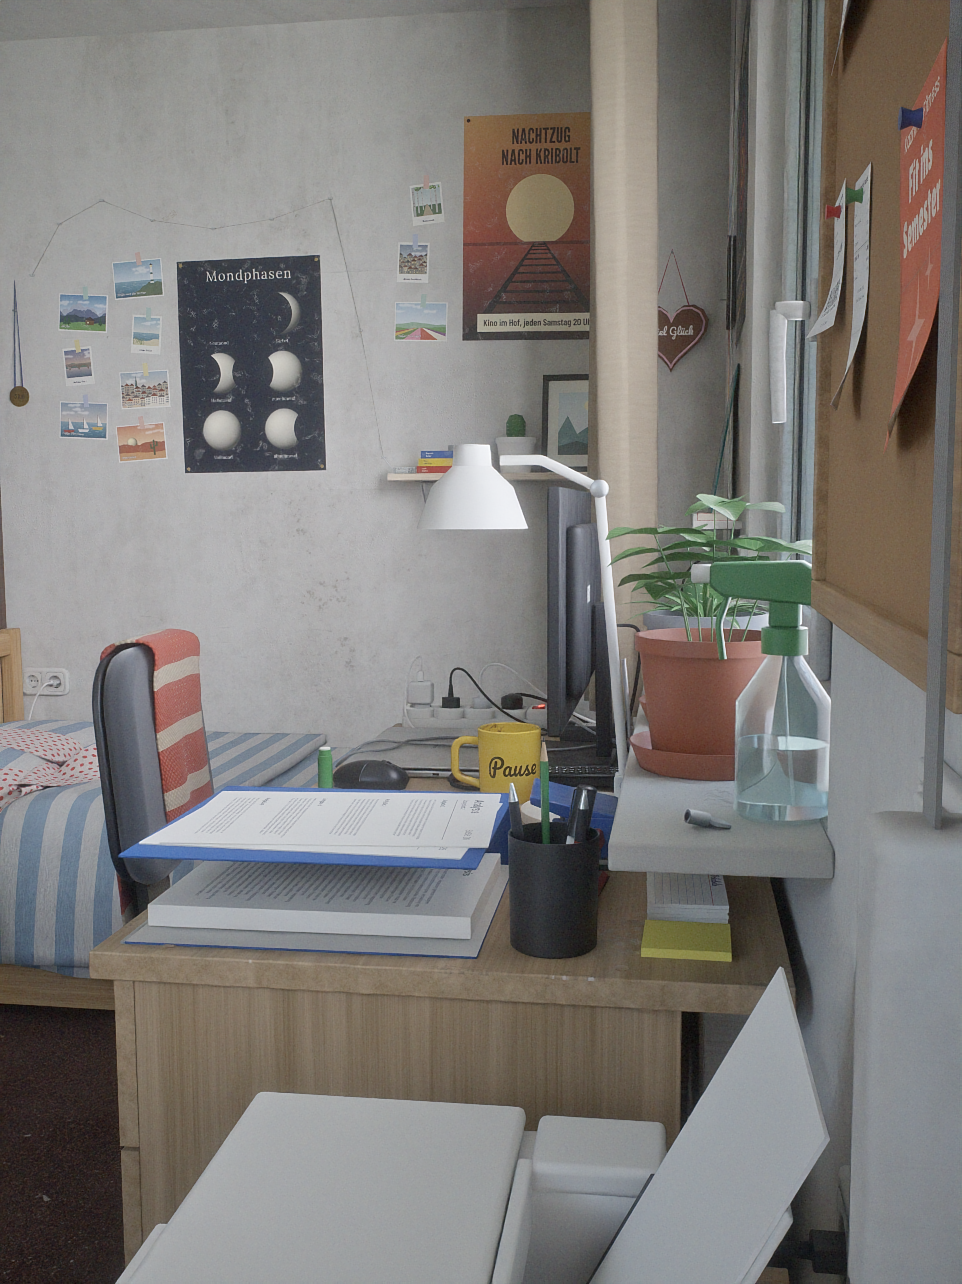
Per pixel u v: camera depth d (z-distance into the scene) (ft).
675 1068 3.428
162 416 11.922
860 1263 1.336
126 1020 3.667
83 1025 9.107
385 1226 2.444
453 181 11.287
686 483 11.254
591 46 7.706
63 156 11.804
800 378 6.406
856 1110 1.377
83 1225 6.551
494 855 4.293
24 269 11.976
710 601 4.524
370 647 11.850
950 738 1.697
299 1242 2.392
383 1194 2.559
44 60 11.736
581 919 3.533
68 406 12.049
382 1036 3.546
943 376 1.272
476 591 11.642
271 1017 3.591
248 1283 2.265
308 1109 2.924
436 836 3.790
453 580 11.664
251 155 11.537
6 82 11.813
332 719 11.979
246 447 11.821
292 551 11.867
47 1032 8.987
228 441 11.844
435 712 7.218
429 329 11.454
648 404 8.124
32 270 11.965
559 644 5.375
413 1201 2.532
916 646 1.612
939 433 1.289
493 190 11.237
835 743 2.950
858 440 2.364
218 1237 2.409
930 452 1.674
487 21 11.099
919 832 1.278
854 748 2.628
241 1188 2.583
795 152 6.309
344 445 11.687
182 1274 2.293
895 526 1.942
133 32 11.570
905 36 1.906
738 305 8.454
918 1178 1.292
